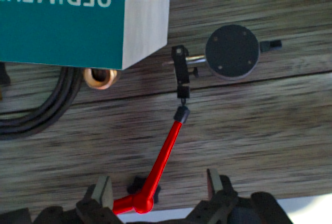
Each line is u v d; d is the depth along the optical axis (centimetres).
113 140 47.7
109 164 48.3
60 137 48.2
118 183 48.7
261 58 44.3
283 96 44.9
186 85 45.6
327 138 45.4
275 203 21.9
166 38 44.1
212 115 46.0
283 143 45.9
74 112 47.4
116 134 47.5
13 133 48.2
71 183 49.2
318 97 44.6
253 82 45.2
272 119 45.5
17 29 20.0
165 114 46.5
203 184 47.8
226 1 43.4
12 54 20.3
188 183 47.9
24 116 47.4
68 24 19.8
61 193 49.6
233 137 46.3
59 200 49.8
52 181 49.4
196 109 46.0
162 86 45.9
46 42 20.0
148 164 47.9
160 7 35.1
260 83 44.9
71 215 23.5
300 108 45.0
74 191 49.4
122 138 47.5
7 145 49.0
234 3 43.4
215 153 46.9
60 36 19.9
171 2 43.9
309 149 45.8
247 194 47.5
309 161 46.1
